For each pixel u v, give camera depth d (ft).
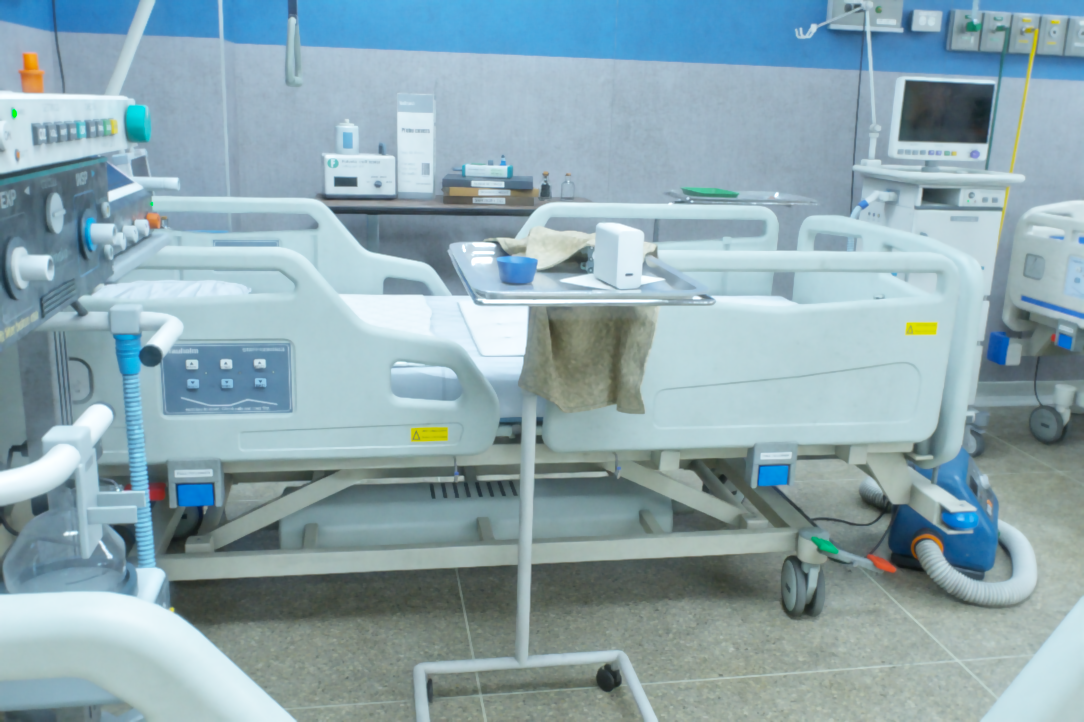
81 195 3.304
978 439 11.793
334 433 6.292
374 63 11.644
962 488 8.475
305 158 11.779
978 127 11.529
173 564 7.003
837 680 7.101
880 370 6.852
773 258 6.502
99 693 3.173
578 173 12.388
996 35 12.749
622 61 12.134
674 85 12.318
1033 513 10.266
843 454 7.231
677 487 7.854
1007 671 7.283
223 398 6.116
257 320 6.024
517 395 6.700
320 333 6.110
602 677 6.854
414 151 11.100
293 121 11.651
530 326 5.975
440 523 7.961
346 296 8.862
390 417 6.323
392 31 11.589
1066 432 12.376
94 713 5.403
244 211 8.896
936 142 11.491
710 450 7.180
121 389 5.987
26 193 2.768
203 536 7.236
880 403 6.918
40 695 3.141
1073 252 11.348
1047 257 11.788
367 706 6.612
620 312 6.025
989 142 12.812
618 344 6.118
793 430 6.843
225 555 7.085
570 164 12.342
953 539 8.570
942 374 6.936
